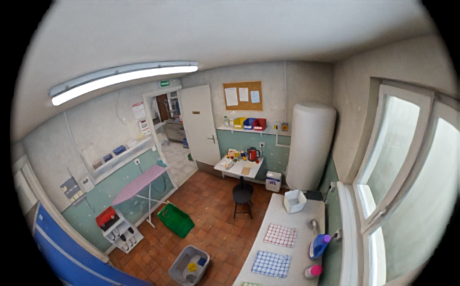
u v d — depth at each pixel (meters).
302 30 0.444
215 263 1.228
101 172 1.177
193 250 1.303
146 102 1.853
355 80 0.720
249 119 2.170
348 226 0.516
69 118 0.682
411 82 0.160
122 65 0.525
